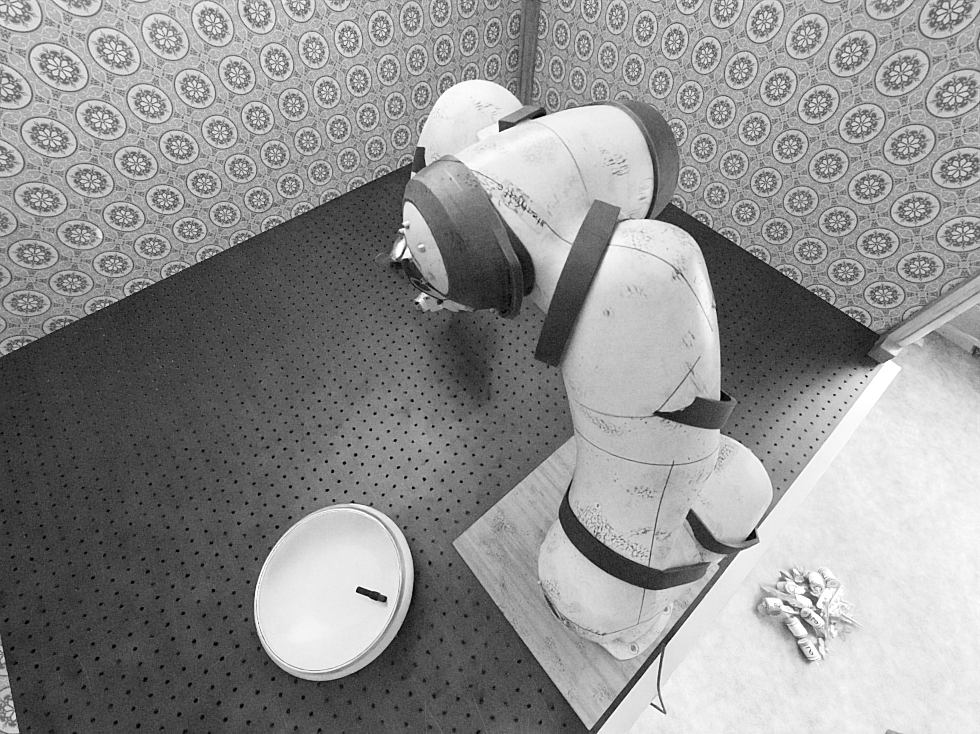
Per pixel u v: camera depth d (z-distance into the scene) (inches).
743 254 42.12
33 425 31.76
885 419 71.05
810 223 36.36
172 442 31.18
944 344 79.39
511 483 29.85
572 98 48.55
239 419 32.21
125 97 29.31
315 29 34.12
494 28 44.79
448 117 12.46
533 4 44.19
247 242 42.46
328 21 34.34
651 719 50.04
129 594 25.94
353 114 41.07
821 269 37.79
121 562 26.89
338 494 29.33
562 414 32.70
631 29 38.89
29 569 26.59
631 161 10.67
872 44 27.27
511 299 10.67
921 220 30.38
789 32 30.22
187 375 34.20
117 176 32.05
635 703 23.50
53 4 24.41
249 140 36.51
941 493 64.50
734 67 34.18
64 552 27.15
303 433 31.67
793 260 39.31
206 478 29.81
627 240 9.09
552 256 9.92
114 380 33.89
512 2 44.08
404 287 39.38
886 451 68.04
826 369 35.09
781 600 55.53
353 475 30.04
